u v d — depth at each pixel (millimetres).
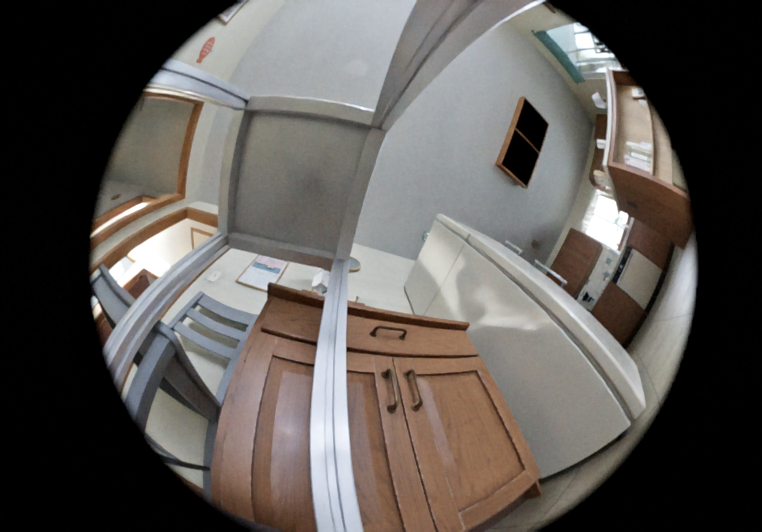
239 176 330
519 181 2049
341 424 139
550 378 377
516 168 1963
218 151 1287
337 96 1376
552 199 2391
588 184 2120
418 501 136
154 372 71
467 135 1787
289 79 1125
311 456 96
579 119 1605
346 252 447
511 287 663
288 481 116
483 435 301
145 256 1252
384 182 1944
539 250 2872
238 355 493
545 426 297
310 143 341
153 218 716
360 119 308
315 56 1032
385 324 587
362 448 230
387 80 122
